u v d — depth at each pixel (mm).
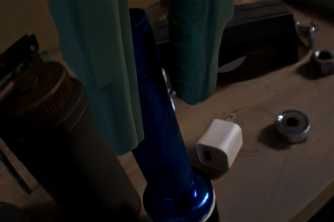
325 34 346
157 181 144
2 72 130
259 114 270
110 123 87
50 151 144
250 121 266
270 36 283
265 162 228
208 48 95
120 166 200
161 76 116
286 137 231
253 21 274
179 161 140
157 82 113
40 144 139
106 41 65
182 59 105
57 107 142
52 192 168
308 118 236
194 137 269
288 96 278
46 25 497
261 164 227
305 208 192
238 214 200
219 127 230
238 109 282
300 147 229
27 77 144
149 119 118
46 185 163
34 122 136
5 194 266
